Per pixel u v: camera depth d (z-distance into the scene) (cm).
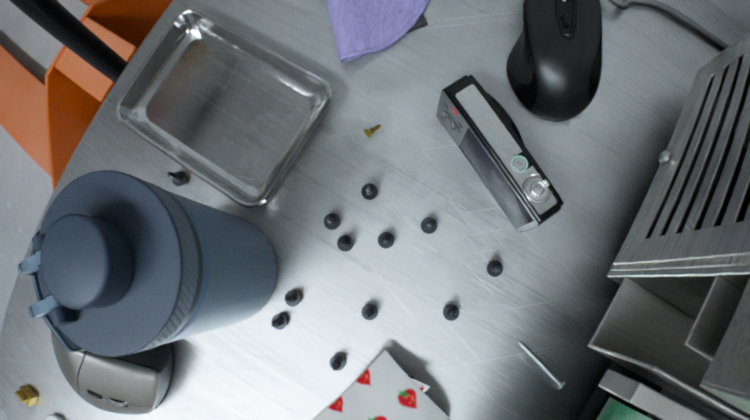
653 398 20.2
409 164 36.4
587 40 34.4
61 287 16.2
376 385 32.6
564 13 34.9
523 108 37.0
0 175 111.5
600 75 34.9
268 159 36.1
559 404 33.8
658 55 37.8
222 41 37.3
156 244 18.7
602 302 34.9
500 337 34.6
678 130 32.3
